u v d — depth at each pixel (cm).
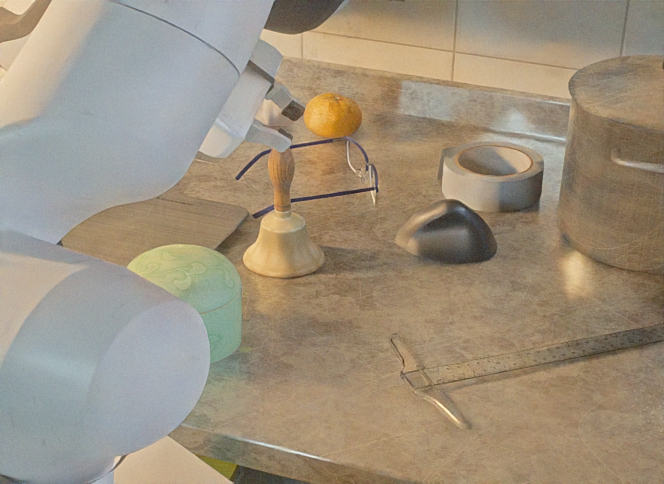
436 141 173.1
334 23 179.0
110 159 72.6
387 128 176.4
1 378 67.2
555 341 133.7
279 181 140.4
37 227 77.4
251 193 160.6
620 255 144.5
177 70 73.4
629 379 128.2
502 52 172.4
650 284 143.1
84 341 66.2
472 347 132.8
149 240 147.4
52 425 67.5
